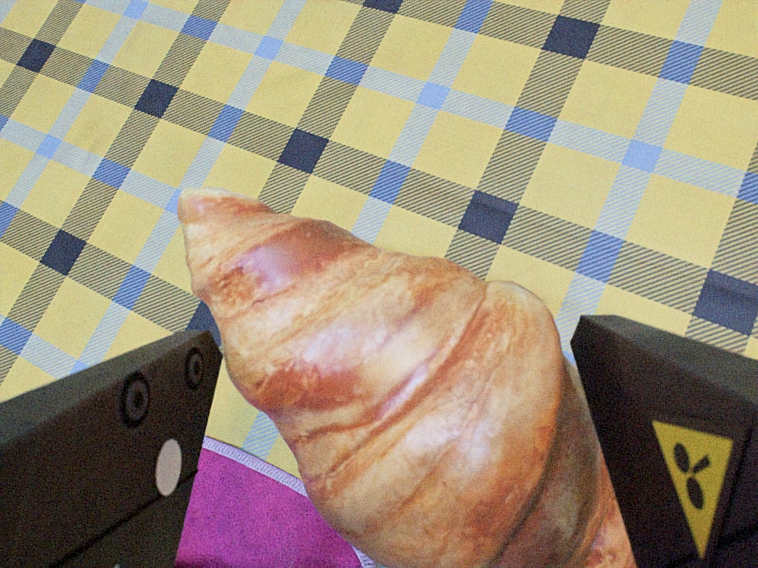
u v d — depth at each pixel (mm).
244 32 302
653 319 213
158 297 265
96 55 322
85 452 62
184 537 225
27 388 267
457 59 266
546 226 233
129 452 72
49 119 316
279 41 295
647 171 230
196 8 315
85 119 310
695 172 225
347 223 254
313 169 267
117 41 322
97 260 280
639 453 76
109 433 67
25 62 334
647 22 250
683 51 242
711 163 225
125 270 274
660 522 70
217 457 233
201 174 281
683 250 218
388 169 258
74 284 279
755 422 50
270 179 271
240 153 279
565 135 243
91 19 332
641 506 76
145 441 76
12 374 271
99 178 295
